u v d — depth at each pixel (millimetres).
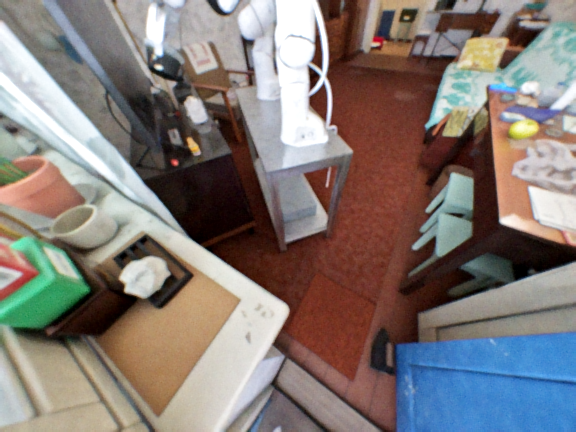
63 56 1315
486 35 3540
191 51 1838
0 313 202
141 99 778
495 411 408
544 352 339
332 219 1170
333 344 951
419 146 2028
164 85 1014
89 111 1525
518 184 581
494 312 568
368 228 1385
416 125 2314
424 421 608
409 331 979
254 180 1764
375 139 2143
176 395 255
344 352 929
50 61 1278
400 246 1289
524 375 364
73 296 250
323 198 1590
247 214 1153
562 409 309
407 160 1880
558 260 520
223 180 894
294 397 818
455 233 932
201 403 249
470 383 480
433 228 1065
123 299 304
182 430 234
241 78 2640
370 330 988
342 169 835
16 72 222
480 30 3216
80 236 363
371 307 1052
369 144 2083
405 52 4564
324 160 758
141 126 627
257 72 1063
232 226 1164
